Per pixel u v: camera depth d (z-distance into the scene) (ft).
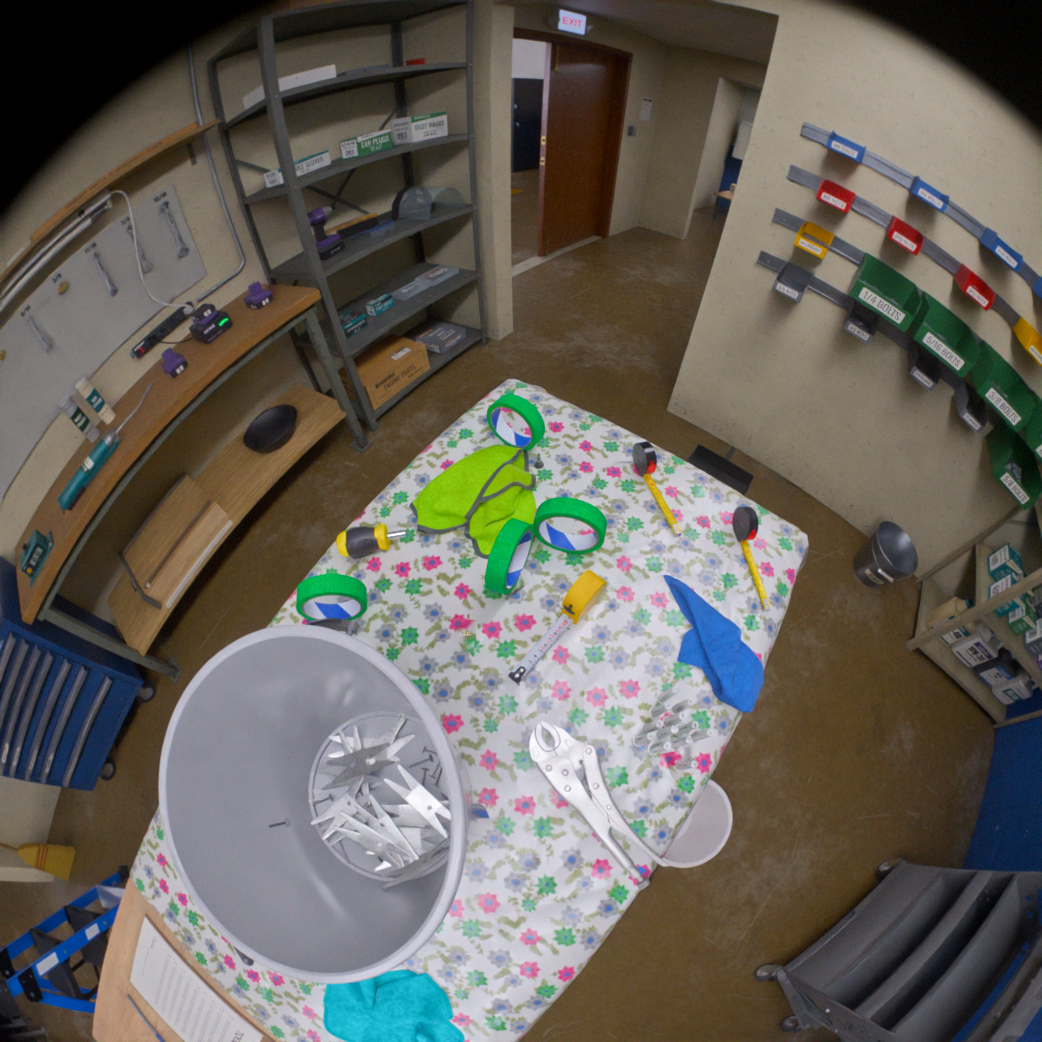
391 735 1.583
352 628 0.965
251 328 3.115
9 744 1.715
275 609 5.028
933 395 3.428
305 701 1.305
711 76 3.922
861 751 4.722
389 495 2.023
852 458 5.087
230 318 3.272
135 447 2.554
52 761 2.514
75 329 1.609
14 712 1.813
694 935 3.900
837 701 4.961
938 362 2.939
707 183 11.425
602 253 9.148
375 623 1.795
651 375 6.938
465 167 3.818
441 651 1.766
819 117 1.380
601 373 6.865
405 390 6.169
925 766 4.638
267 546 5.357
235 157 1.718
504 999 1.251
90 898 2.320
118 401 2.835
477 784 1.584
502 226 4.924
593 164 7.005
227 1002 1.043
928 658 5.257
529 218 10.337
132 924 1.082
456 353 6.605
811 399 4.792
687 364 5.577
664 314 7.884
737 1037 3.307
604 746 1.665
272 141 1.894
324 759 1.558
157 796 3.929
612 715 1.710
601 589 1.758
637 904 4.042
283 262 3.691
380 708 1.590
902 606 5.553
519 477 1.969
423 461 2.106
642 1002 3.570
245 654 0.946
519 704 1.708
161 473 4.147
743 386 5.334
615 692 1.744
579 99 4.579
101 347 2.135
